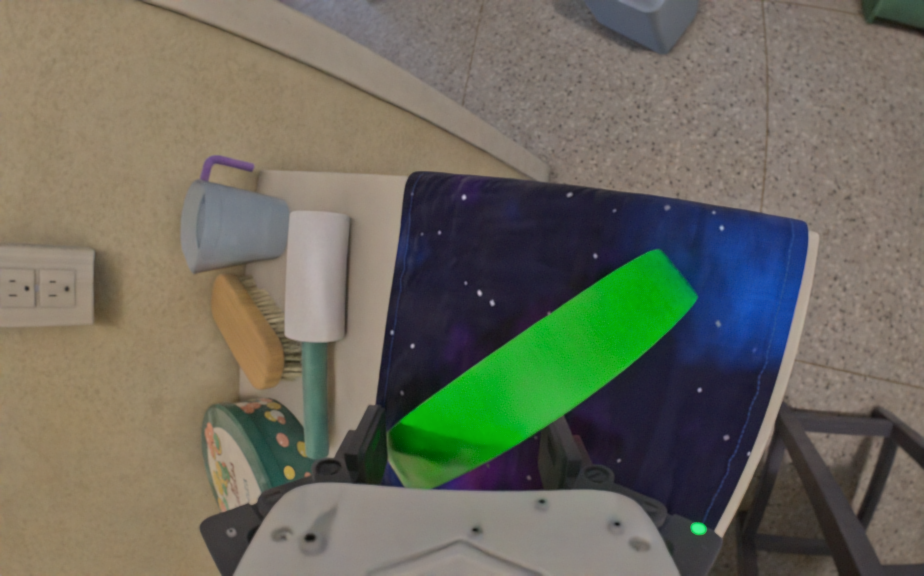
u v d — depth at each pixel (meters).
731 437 0.162
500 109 1.216
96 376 0.281
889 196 0.599
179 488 0.366
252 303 0.354
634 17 0.805
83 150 0.244
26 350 0.214
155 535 0.330
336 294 0.291
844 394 0.652
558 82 1.108
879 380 0.597
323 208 0.338
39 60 0.182
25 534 0.180
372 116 0.549
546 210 0.220
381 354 0.292
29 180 0.204
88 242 0.265
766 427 0.153
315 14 1.872
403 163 0.627
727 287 0.168
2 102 0.163
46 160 0.214
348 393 0.315
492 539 0.073
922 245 0.542
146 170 0.305
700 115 0.884
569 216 0.213
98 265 0.277
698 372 0.175
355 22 1.658
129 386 0.314
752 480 0.763
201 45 0.317
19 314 0.194
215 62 0.337
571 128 1.086
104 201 0.273
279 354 0.322
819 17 0.663
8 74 0.160
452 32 1.333
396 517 0.079
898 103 0.559
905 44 0.515
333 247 0.287
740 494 0.155
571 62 1.084
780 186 0.773
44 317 0.215
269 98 0.406
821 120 0.699
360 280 0.308
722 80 0.845
